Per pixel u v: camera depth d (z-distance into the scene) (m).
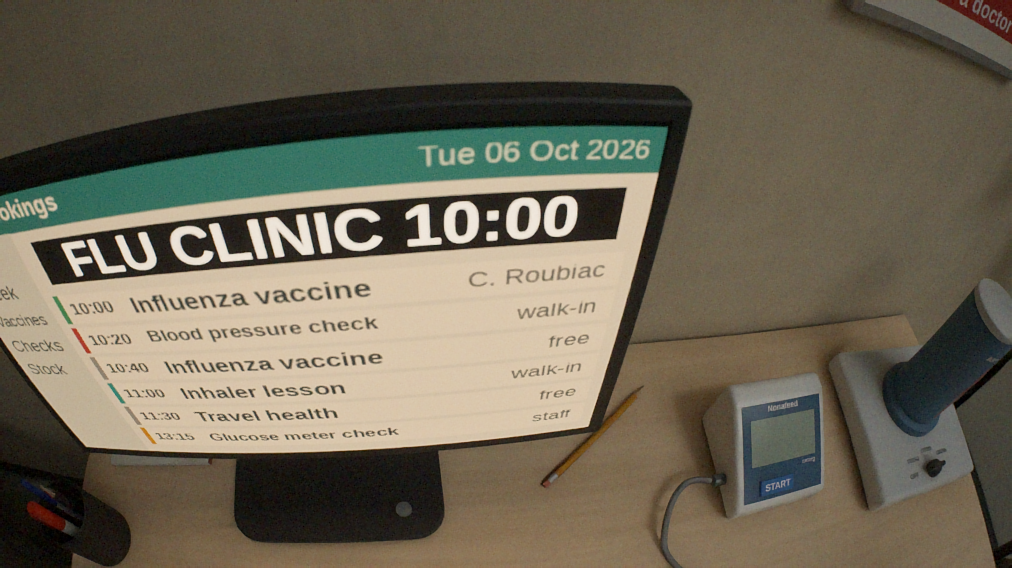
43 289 0.263
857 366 0.573
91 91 0.315
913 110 0.385
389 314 0.320
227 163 0.237
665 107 0.253
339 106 0.234
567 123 0.253
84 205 0.233
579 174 0.272
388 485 0.502
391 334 0.332
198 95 0.340
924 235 0.538
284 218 0.263
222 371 0.335
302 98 0.241
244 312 0.303
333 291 0.302
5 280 0.252
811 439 0.488
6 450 0.921
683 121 0.259
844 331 0.659
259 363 0.334
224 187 0.246
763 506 0.472
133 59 0.305
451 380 0.371
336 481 0.501
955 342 0.423
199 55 0.316
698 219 0.488
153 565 0.421
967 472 0.458
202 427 0.377
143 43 0.298
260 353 0.328
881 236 0.531
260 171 0.244
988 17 0.275
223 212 0.255
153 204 0.243
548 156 0.263
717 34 0.338
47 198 0.224
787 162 0.436
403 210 0.272
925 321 0.732
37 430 0.798
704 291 0.579
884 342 0.646
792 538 0.470
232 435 0.388
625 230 0.302
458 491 0.514
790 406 0.495
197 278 0.280
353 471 0.509
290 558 0.453
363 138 0.242
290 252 0.278
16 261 0.245
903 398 0.509
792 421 0.491
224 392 0.350
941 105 0.377
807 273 0.573
